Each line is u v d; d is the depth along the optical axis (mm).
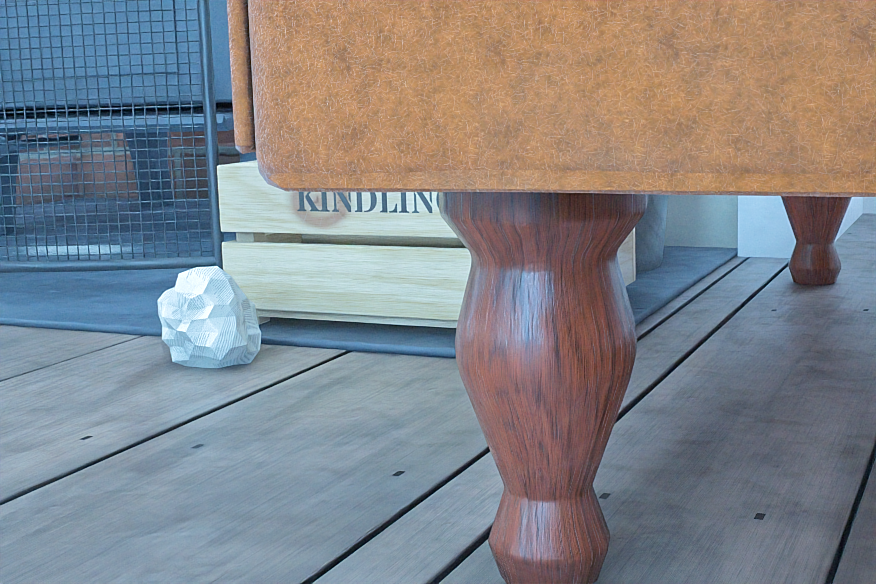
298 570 404
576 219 342
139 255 1154
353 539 430
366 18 324
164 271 1046
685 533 425
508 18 308
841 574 384
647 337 742
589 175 307
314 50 333
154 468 518
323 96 334
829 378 630
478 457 524
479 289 364
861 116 275
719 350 703
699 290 898
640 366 669
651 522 436
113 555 422
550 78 306
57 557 421
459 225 358
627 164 301
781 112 283
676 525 432
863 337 723
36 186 1733
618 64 298
